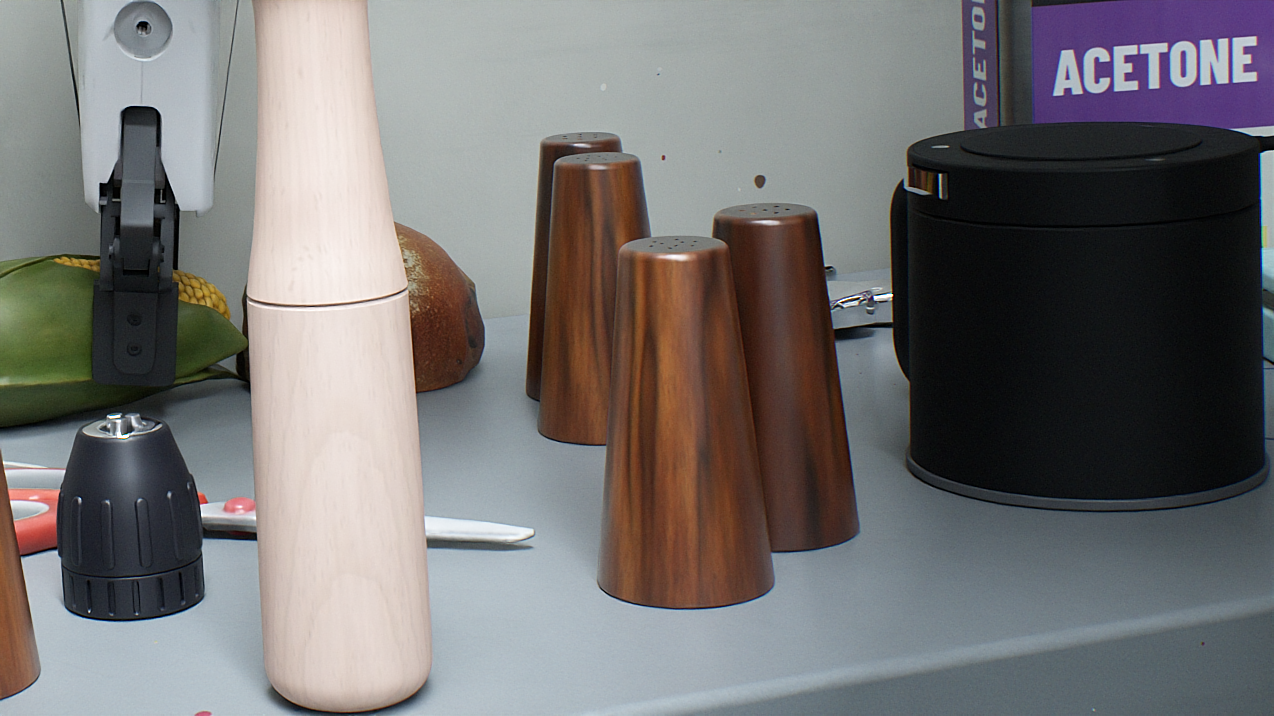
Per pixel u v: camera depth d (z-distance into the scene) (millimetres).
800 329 702
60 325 908
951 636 625
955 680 614
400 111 1051
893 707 610
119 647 665
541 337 904
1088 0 919
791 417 703
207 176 872
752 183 1096
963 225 735
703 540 660
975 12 953
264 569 605
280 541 597
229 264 1040
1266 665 637
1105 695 625
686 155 1086
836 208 1108
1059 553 685
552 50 1065
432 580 703
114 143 866
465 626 661
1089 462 720
